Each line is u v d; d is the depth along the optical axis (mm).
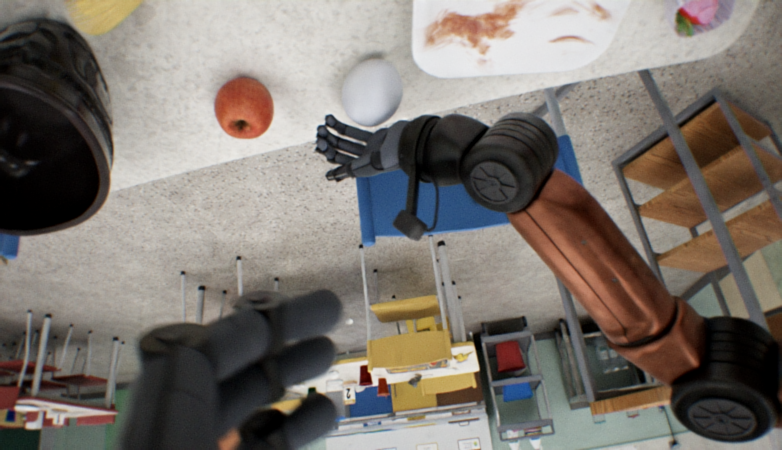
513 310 3728
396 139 427
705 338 383
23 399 2449
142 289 2539
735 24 444
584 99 1467
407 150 405
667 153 1690
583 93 1440
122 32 391
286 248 2249
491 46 428
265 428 103
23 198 503
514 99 1439
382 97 432
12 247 664
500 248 2524
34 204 504
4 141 469
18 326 2941
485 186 371
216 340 81
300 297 101
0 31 337
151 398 61
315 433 108
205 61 436
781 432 2753
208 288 2622
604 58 484
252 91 441
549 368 4448
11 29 332
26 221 494
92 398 5439
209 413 62
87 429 5278
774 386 336
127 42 401
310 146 1551
